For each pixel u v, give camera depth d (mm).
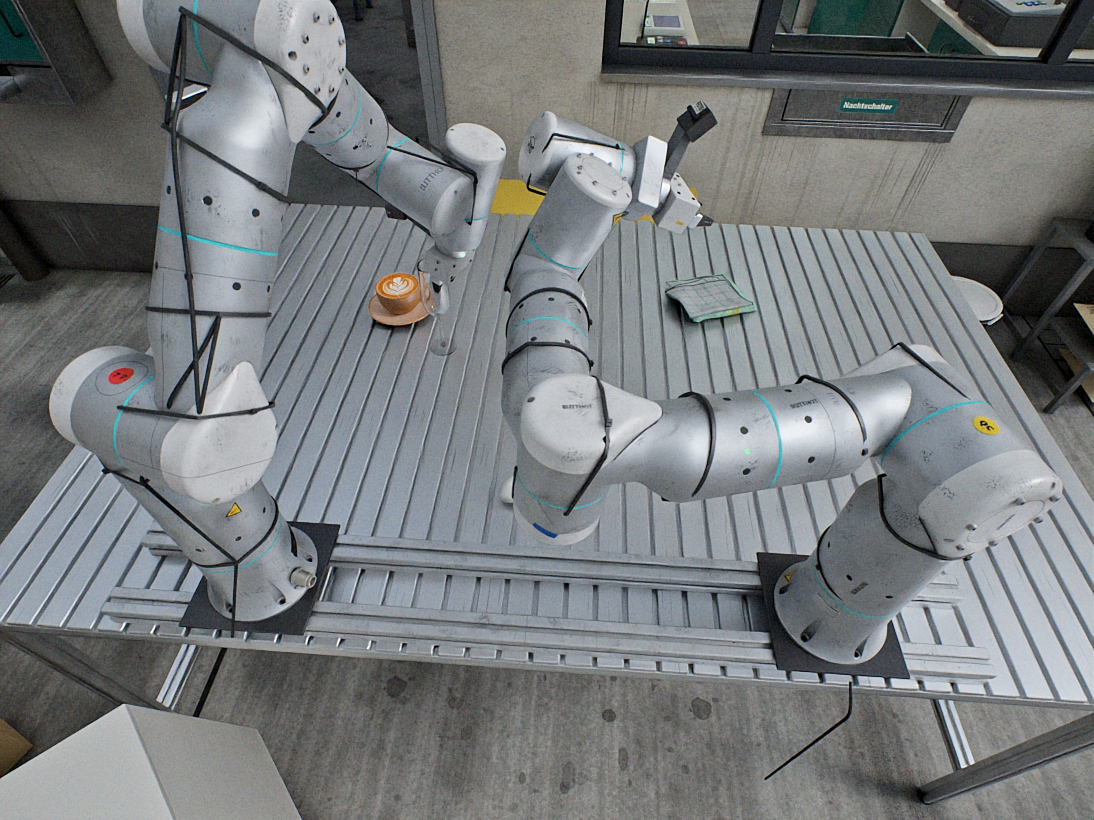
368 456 1138
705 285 1473
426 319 1405
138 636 925
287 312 1416
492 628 888
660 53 2112
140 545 1012
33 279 2818
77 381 612
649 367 1308
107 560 989
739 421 569
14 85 2024
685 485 563
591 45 2049
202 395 564
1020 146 2207
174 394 570
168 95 541
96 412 598
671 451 552
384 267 1540
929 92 2065
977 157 2246
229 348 584
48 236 2758
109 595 950
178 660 1474
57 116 2349
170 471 578
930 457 591
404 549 972
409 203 914
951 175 2302
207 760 1036
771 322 1414
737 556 1022
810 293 1510
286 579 878
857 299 1477
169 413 571
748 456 566
